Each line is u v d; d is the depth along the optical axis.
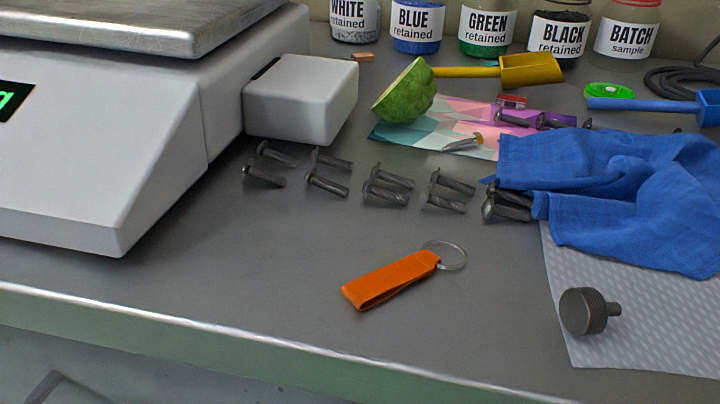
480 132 0.502
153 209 0.339
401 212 0.386
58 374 0.387
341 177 0.423
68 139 0.346
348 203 0.393
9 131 0.352
